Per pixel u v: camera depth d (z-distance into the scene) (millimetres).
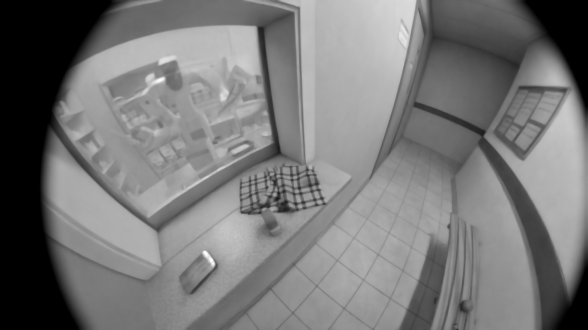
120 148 855
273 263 764
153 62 651
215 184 411
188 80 551
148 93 419
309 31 227
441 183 1939
